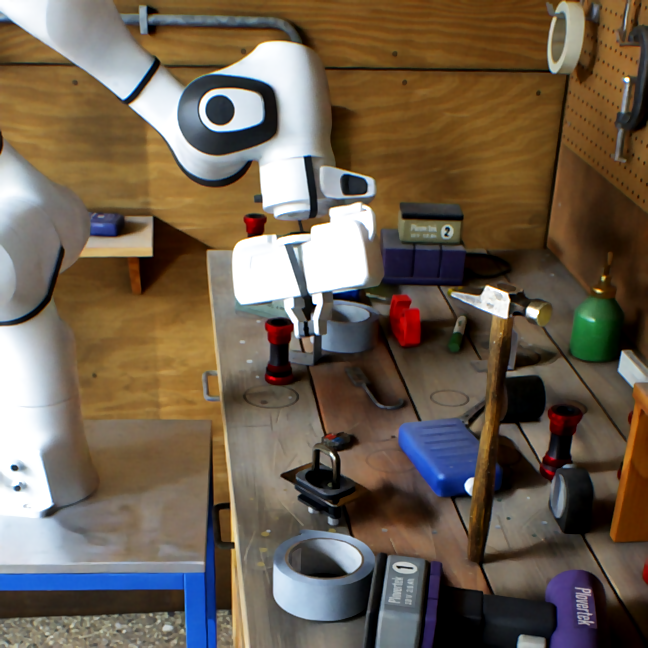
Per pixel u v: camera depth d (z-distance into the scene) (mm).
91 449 1707
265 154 1320
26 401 1489
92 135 2194
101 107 2169
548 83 2238
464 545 1383
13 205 1381
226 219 2309
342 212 1315
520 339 1939
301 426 1638
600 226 2055
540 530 1418
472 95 2234
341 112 2223
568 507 1390
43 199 1417
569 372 1829
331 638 1218
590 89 2018
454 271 2125
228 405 1688
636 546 1394
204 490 1615
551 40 2031
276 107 1296
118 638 2723
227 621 2793
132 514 1554
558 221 2282
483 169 2314
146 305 2386
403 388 1757
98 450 1705
